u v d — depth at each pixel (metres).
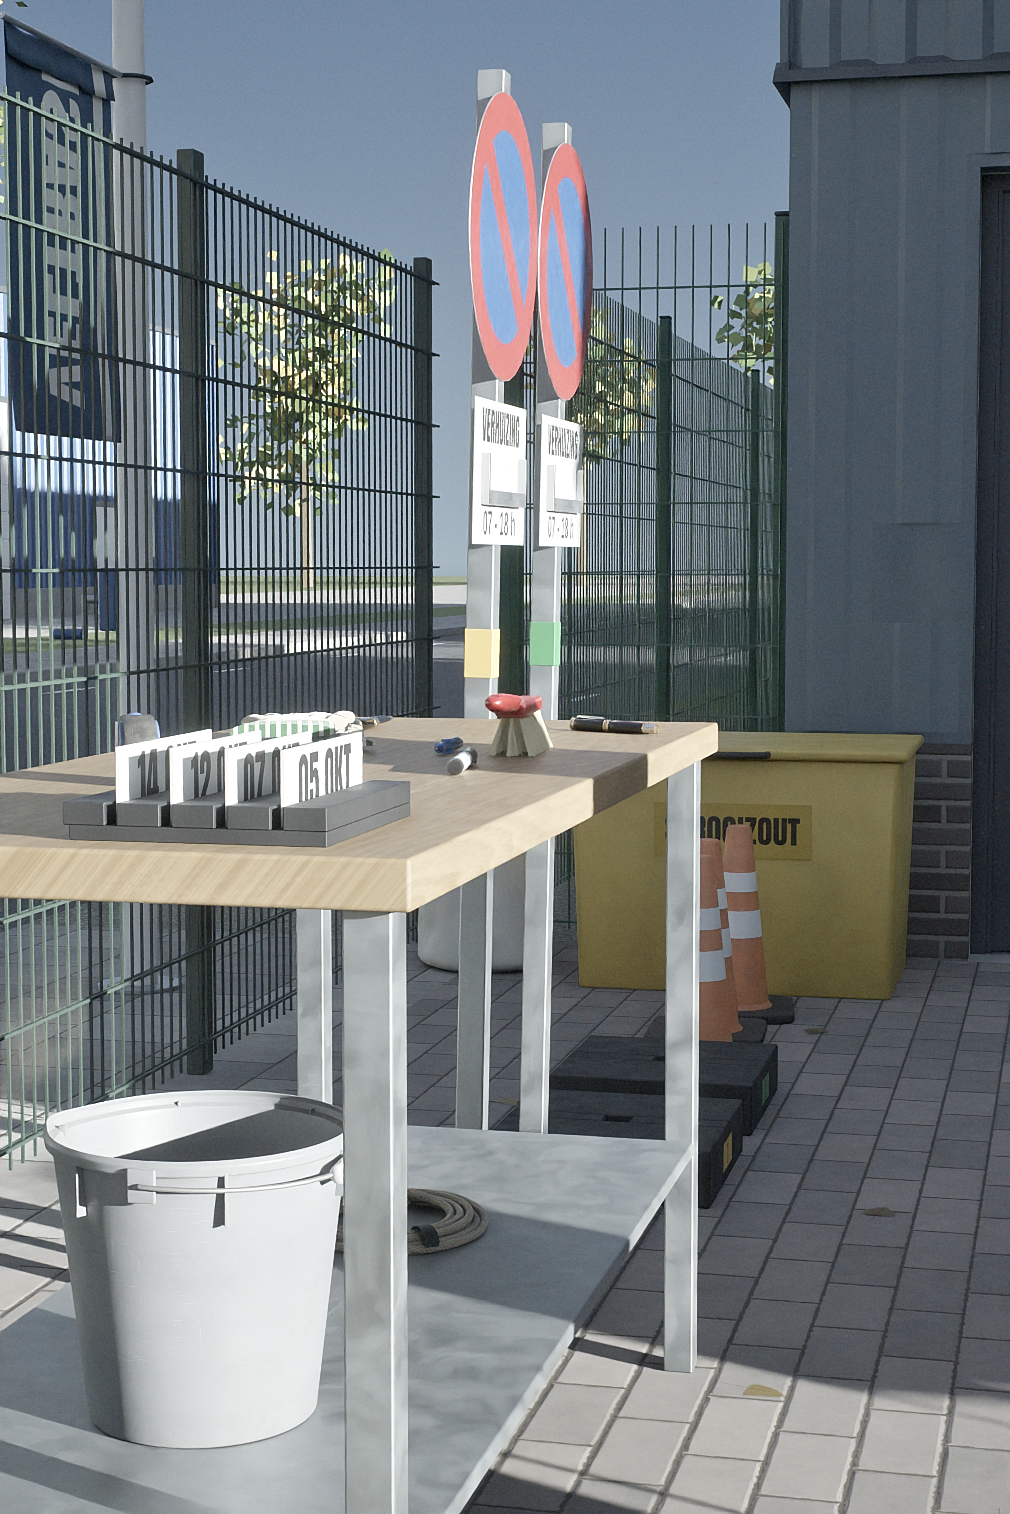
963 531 6.373
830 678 6.481
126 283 5.884
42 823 1.938
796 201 6.407
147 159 4.577
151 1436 2.060
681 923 3.132
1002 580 6.498
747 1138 4.476
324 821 1.772
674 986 3.141
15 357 5.310
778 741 6.108
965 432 6.351
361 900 1.717
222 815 1.810
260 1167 2.018
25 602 4.103
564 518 3.760
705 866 5.071
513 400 6.710
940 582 6.398
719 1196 4.067
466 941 3.381
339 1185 2.110
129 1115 2.242
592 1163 3.037
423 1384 2.221
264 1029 5.520
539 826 2.115
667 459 9.282
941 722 6.426
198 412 4.920
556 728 3.045
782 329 6.503
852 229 6.376
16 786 2.258
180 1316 2.033
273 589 5.362
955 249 6.318
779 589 6.560
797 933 5.915
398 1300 1.770
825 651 6.479
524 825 2.058
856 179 6.365
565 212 3.673
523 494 3.426
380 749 2.704
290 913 5.520
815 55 6.335
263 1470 2.010
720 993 5.080
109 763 2.515
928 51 6.292
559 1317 2.418
